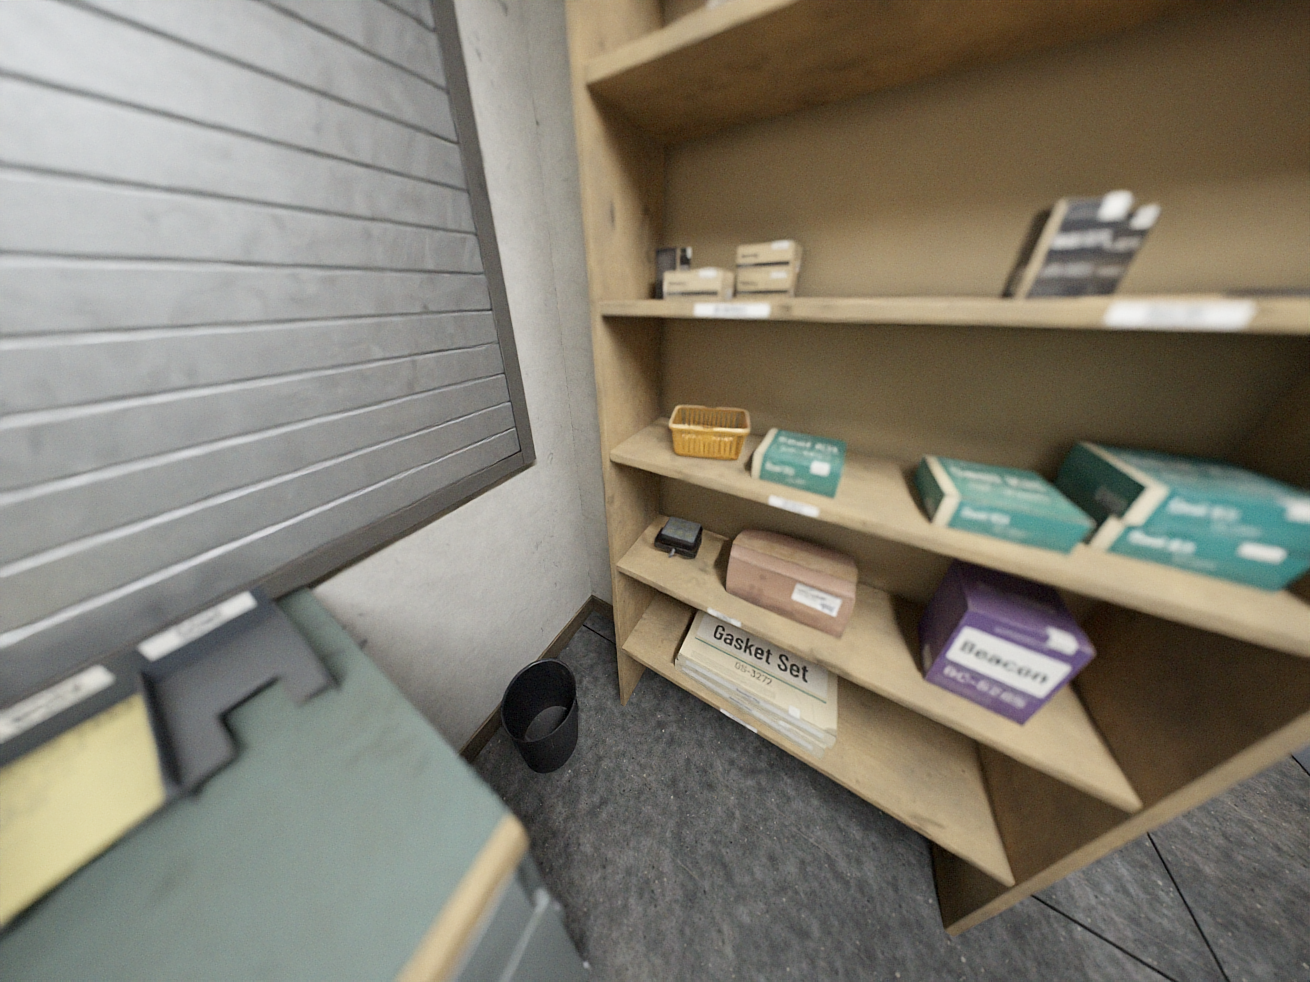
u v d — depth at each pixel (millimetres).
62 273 356
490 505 957
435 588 860
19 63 318
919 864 893
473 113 668
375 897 290
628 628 1106
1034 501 464
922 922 812
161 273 407
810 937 795
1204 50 377
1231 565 393
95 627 419
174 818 337
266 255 476
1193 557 407
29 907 289
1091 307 327
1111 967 754
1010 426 584
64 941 273
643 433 854
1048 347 525
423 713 909
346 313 566
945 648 589
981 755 818
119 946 270
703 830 956
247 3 419
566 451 1202
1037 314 347
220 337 456
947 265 548
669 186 716
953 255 540
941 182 516
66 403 373
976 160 490
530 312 934
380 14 524
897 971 754
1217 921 806
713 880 874
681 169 692
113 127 363
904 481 622
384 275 600
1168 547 415
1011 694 556
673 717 1211
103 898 292
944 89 480
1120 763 519
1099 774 510
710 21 389
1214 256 423
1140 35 392
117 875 304
